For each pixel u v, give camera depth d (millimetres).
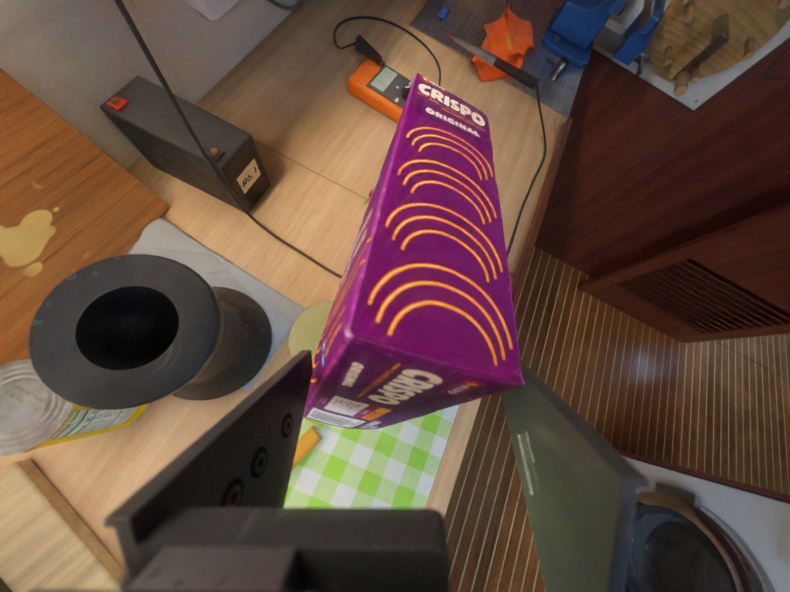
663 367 1595
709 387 1628
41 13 255
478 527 1161
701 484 899
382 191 109
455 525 1144
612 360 1531
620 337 1585
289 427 98
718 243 1025
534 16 699
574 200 1258
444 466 371
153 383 202
